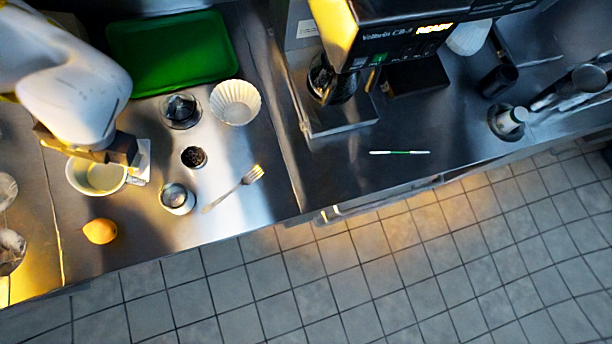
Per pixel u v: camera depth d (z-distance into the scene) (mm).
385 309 1804
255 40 1058
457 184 2083
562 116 1205
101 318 1556
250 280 1719
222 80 1002
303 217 1332
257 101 942
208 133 952
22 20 423
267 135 982
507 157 1402
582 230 2159
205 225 885
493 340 1866
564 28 1315
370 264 1853
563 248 2100
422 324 1818
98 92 423
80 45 436
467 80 1169
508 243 2040
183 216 881
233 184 926
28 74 436
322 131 968
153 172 896
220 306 1661
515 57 1194
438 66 1124
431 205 2013
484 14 725
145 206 870
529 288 1987
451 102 1131
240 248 1752
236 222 901
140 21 983
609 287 2079
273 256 1770
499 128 1138
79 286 1366
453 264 1941
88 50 437
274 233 1803
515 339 1890
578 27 1324
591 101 1113
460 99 1142
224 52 1023
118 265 822
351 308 1774
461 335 1840
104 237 786
